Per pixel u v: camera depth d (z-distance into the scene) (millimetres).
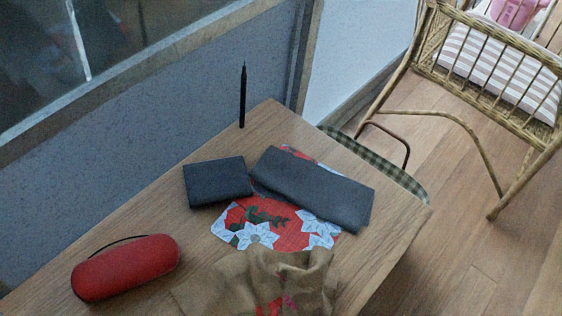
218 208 671
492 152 1521
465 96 1152
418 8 1144
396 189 727
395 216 693
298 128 794
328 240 652
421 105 1640
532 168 1104
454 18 1016
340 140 1233
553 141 1019
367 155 1204
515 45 934
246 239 640
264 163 726
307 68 1080
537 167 1087
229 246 631
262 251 593
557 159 1536
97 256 558
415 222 688
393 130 1538
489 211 1317
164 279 587
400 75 1277
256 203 682
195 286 583
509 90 1130
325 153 763
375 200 709
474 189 1402
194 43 743
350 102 1524
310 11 932
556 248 1277
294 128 793
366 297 600
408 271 1191
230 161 708
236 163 707
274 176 711
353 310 586
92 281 535
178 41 708
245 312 557
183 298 564
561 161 1532
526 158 1317
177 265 603
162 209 659
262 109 816
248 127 784
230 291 575
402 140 1103
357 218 677
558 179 1470
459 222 1312
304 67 1063
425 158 1469
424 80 1740
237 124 786
